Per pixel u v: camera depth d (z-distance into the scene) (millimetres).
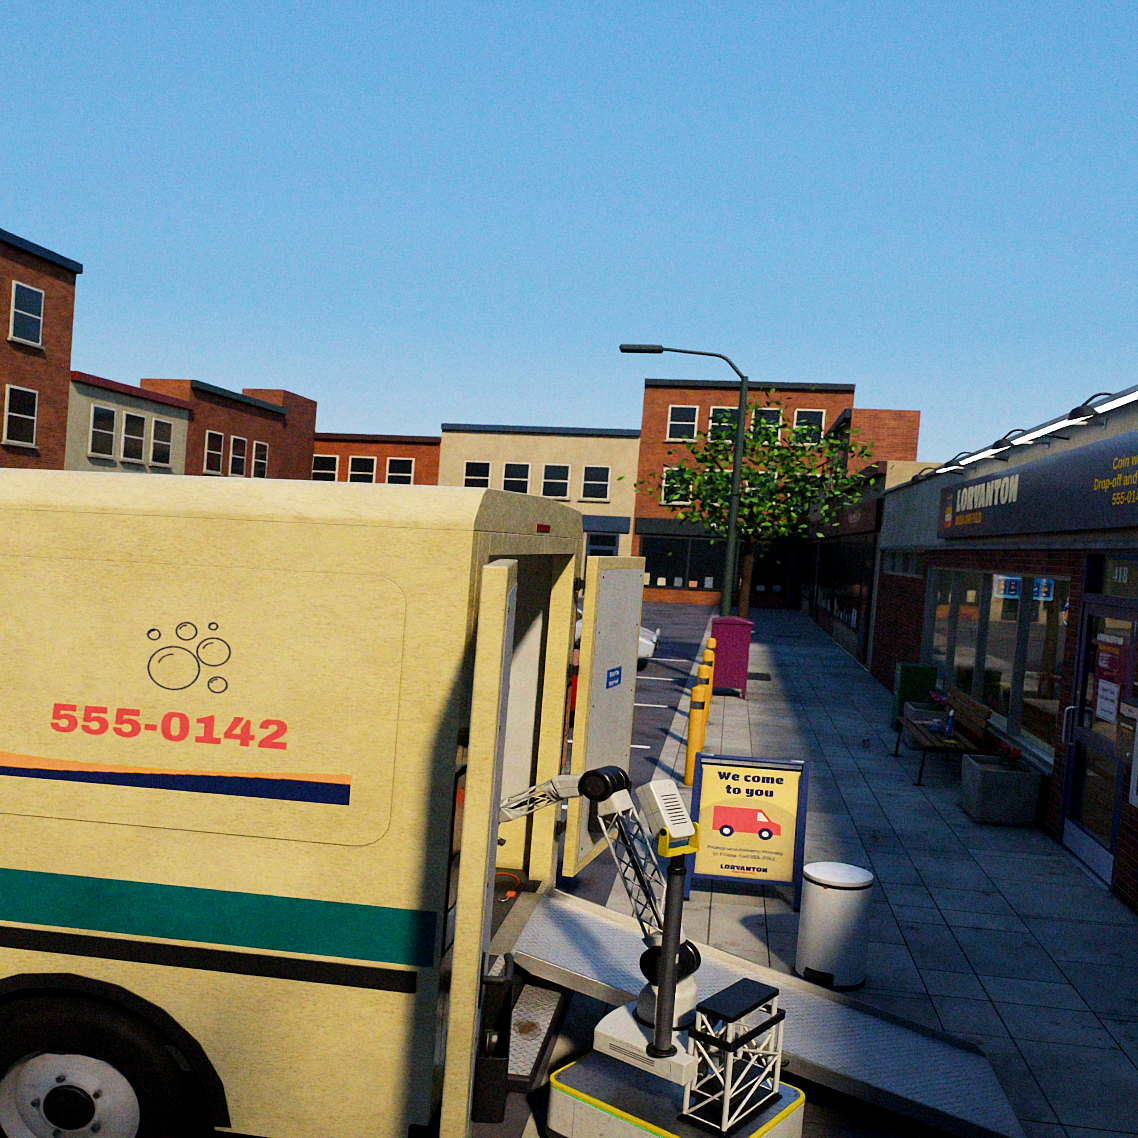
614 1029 3293
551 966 3685
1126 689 6441
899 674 11925
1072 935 5587
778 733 11370
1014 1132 3599
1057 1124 3696
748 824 5901
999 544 9659
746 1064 3349
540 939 3940
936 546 12664
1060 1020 4536
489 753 2091
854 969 4759
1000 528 9413
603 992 3660
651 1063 3158
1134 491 6290
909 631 14237
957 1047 4162
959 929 5593
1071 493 7482
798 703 13728
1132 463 6359
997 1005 4657
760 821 5897
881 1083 3649
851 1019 4108
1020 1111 3764
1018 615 9032
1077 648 7377
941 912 5847
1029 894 6245
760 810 5913
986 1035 4361
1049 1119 3720
